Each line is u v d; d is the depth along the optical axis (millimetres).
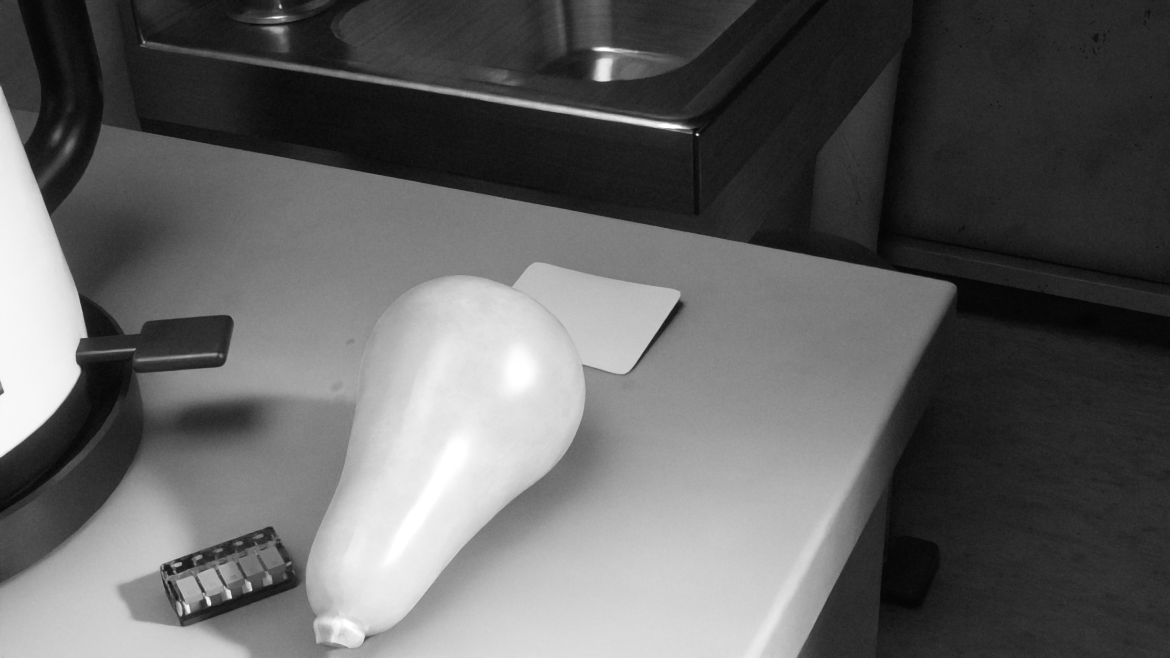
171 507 500
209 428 536
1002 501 1919
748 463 507
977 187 2070
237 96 901
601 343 563
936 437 2035
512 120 826
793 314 581
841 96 1002
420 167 871
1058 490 1932
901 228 2149
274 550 464
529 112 819
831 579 498
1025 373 2148
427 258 628
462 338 459
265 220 661
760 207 896
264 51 891
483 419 455
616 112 801
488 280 480
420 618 452
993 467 1976
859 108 1852
